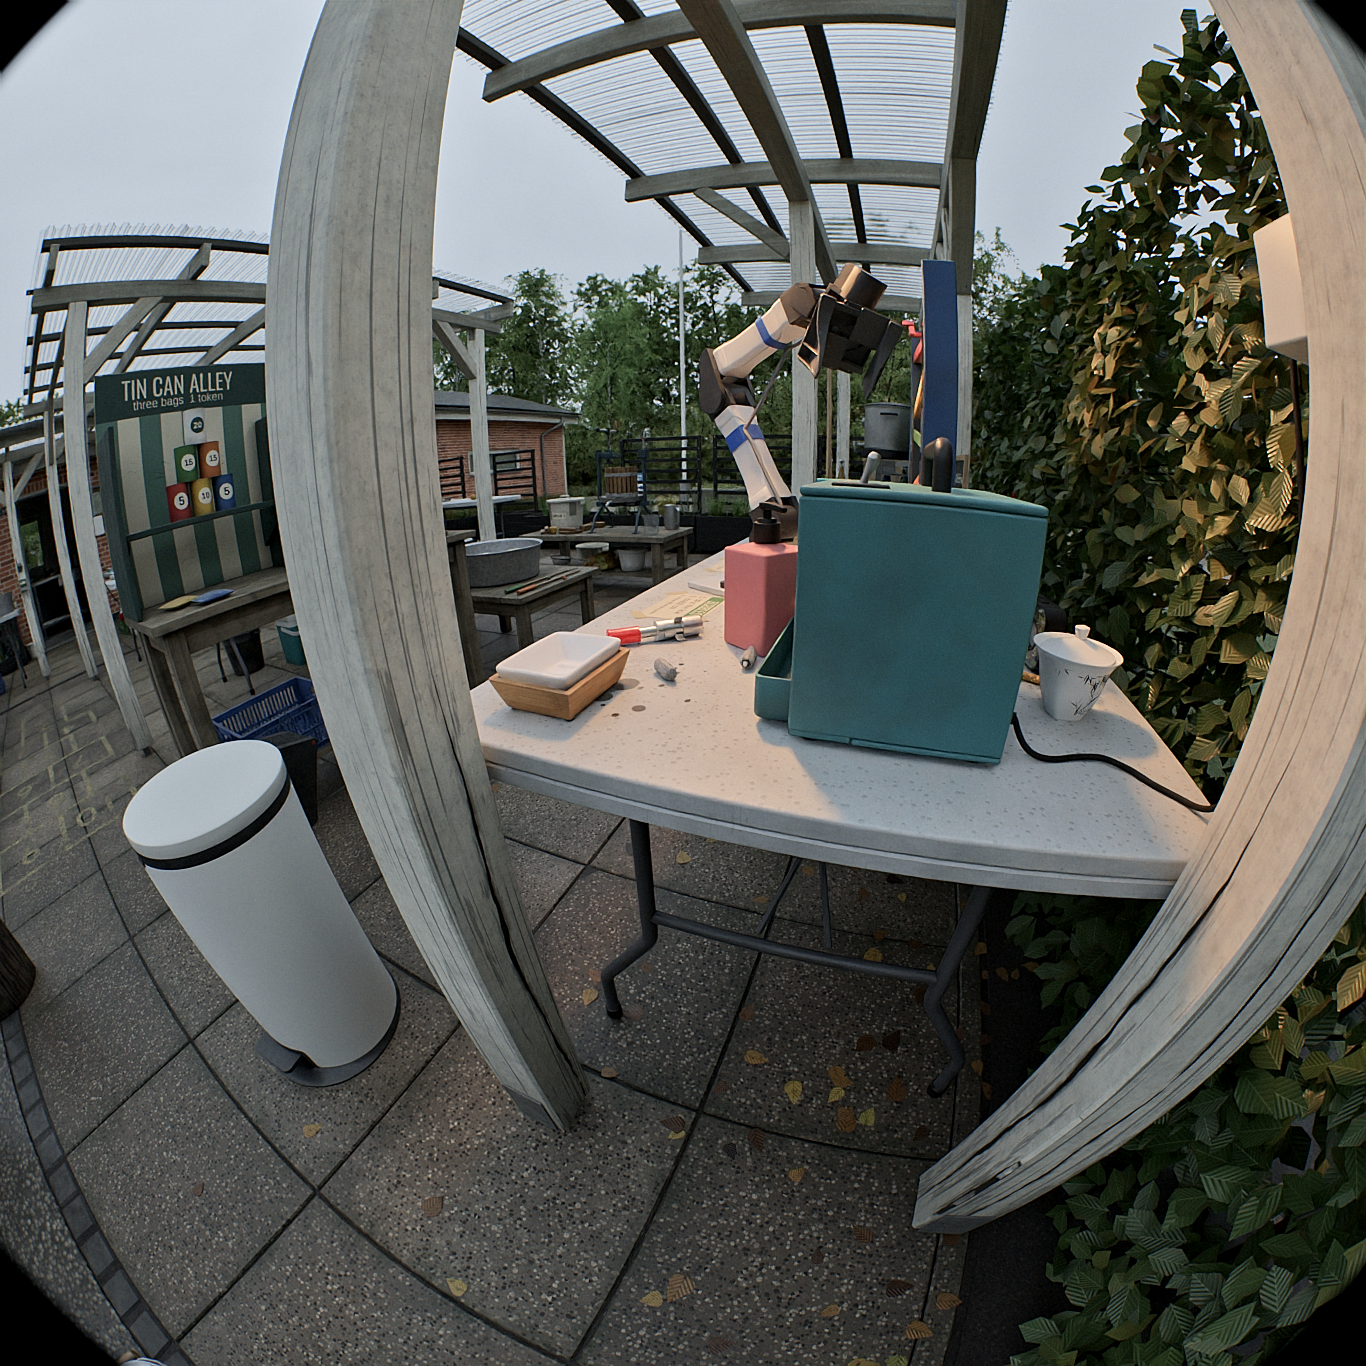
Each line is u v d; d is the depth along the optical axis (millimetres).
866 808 348
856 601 371
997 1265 329
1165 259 455
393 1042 746
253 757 635
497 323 3411
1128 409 1114
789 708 423
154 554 1056
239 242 1356
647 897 678
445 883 386
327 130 169
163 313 1461
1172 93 193
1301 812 136
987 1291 292
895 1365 216
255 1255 249
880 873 1218
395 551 314
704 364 861
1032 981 835
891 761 403
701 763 411
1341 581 119
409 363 289
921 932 1024
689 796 375
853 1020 835
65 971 542
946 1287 322
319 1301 226
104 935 712
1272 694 176
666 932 1076
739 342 810
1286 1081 141
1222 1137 179
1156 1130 277
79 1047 397
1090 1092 239
